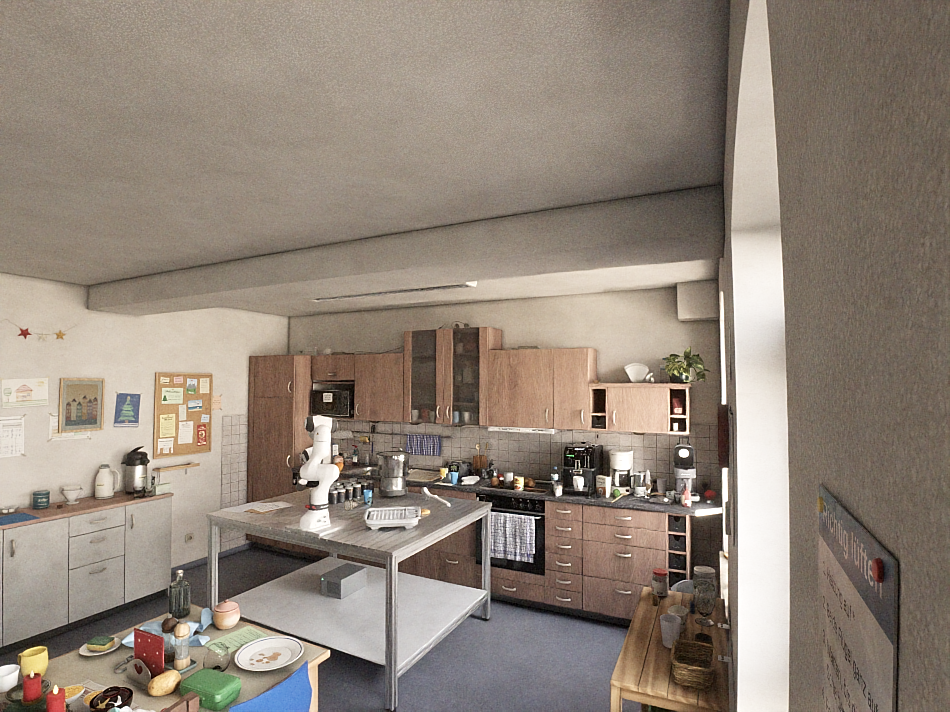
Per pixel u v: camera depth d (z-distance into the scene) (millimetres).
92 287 3983
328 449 3202
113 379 4183
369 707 2724
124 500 3867
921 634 154
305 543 3015
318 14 1045
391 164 1799
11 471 3508
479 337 4484
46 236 2627
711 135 1564
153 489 4090
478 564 4123
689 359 3712
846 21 217
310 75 1263
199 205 2200
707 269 3442
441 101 1389
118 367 4223
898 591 175
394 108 1424
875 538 202
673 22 1063
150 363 4478
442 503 3820
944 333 138
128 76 1245
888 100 173
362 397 5034
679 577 3446
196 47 1142
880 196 188
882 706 183
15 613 3134
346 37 1120
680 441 4004
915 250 157
